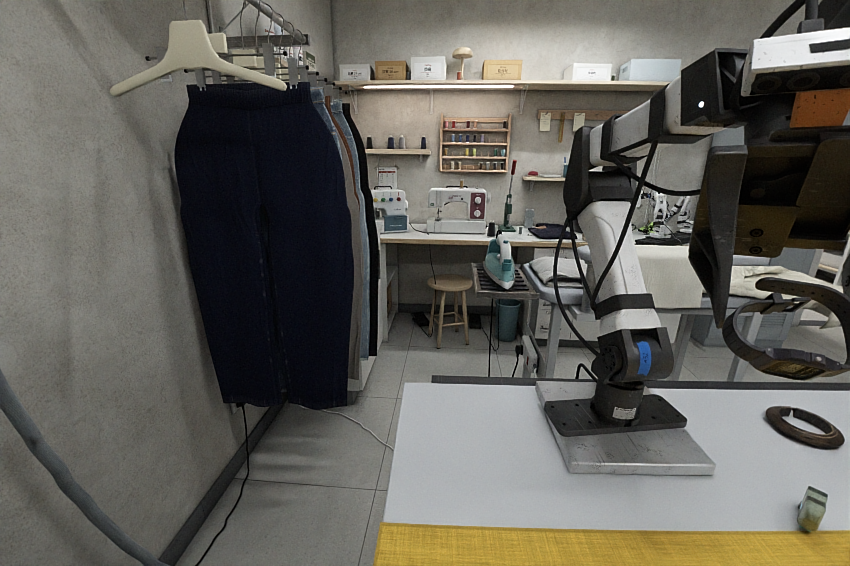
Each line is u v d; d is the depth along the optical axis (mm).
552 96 2583
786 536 391
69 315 824
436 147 2745
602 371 519
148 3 1004
